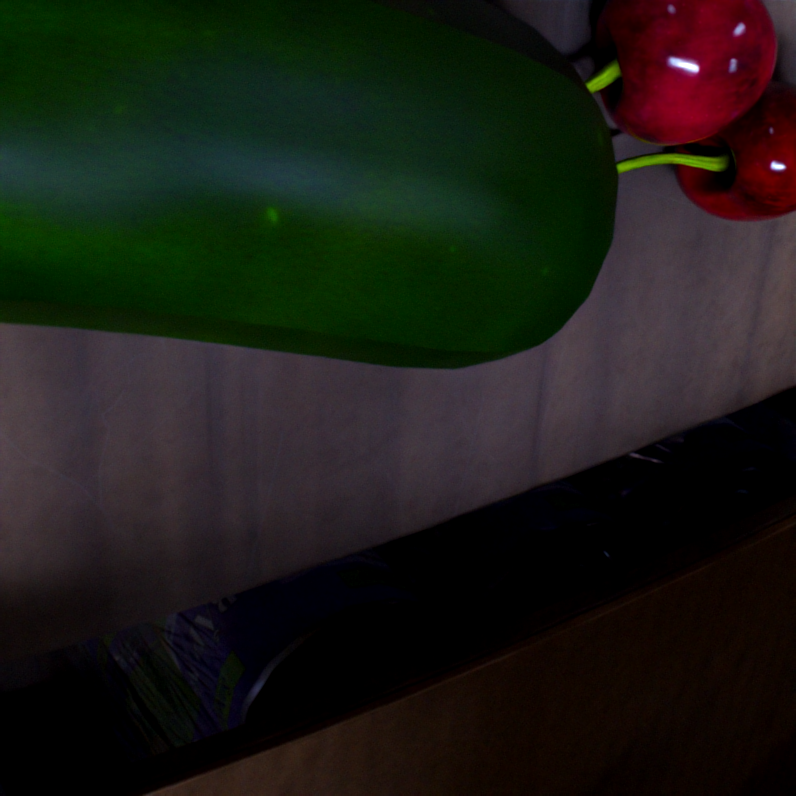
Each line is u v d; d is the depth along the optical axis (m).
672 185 0.224
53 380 0.172
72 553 0.183
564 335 0.222
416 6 0.139
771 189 0.200
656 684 0.293
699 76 0.186
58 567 0.183
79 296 0.121
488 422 0.220
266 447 0.196
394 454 0.211
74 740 0.631
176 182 0.119
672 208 0.226
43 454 0.175
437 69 0.136
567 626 0.266
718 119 0.191
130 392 0.179
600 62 0.199
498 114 0.140
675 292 0.234
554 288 0.152
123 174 0.116
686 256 0.232
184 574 0.196
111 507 0.184
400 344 0.145
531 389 0.223
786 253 0.249
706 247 0.235
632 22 0.186
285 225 0.126
